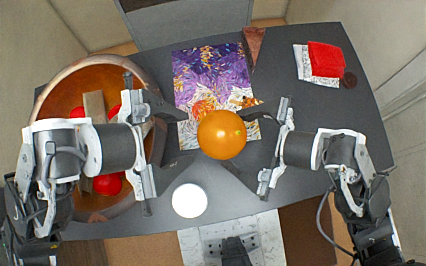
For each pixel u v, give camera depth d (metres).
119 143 0.250
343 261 1.209
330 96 0.690
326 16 1.064
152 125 0.565
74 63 0.545
